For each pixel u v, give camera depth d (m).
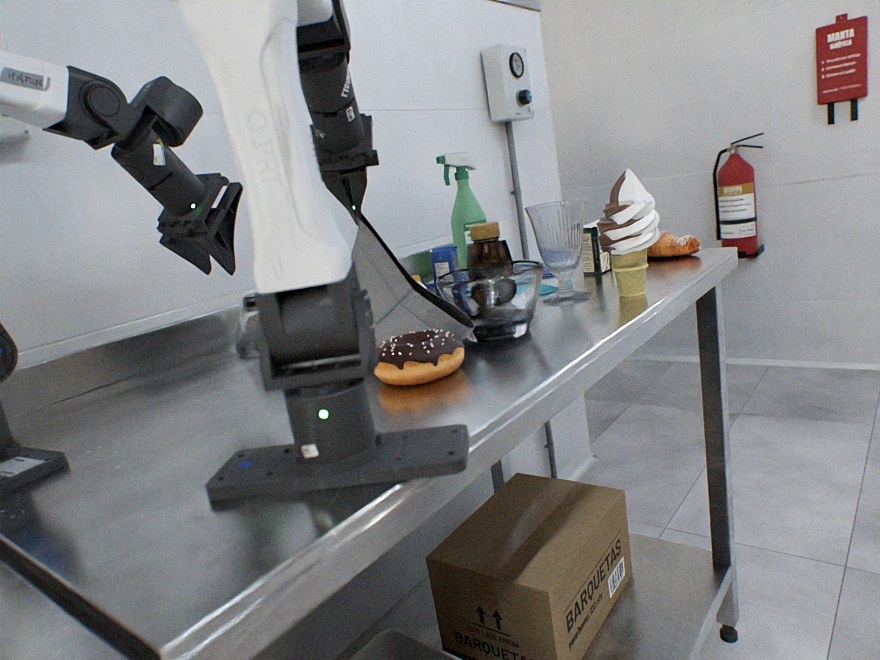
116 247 0.960
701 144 2.875
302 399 0.442
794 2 2.510
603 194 3.235
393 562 1.469
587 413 2.742
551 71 3.222
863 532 1.644
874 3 2.360
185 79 1.043
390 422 0.562
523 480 1.401
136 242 0.984
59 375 0.843
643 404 2.736
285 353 0.457
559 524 1.203
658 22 2.842
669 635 1.143
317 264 0.434
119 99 0.677
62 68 0.638
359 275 0.784
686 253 1.151
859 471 1.931
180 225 0.788
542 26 3.184
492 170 1.767
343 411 0.446
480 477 1.745
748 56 2.660
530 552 1.130
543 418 0.598
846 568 1.522
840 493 1.833
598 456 2.325
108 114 0.668
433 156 1.561
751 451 2.167
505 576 1.073
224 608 0.332
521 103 1.736
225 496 0.460
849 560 1.548
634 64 2.959
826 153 2.585
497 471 1.637
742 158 2.696
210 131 1.081
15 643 0.330
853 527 1.673
